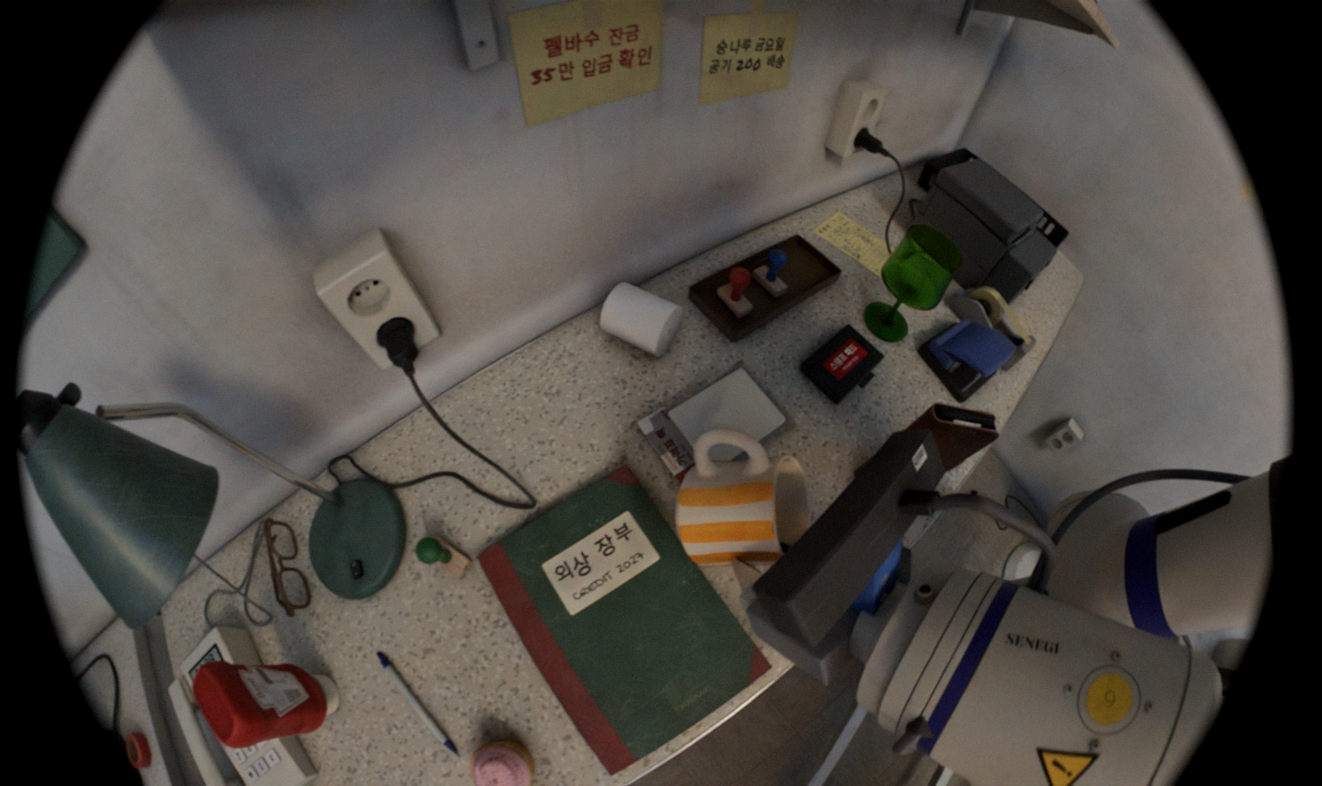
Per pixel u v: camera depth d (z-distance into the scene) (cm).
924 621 15.5
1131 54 33.1
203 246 19.6
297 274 27.6
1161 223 47.5
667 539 41.6
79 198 9.2
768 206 63.3
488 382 51.9
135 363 19.4
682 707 34.0
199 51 10.6
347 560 38.8
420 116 25.3
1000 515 13.5
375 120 23.2
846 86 47.6
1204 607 9.2
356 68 19.2
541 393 51.2
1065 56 46.9
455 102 26.1
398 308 33.5
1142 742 5.8
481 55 23.3
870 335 56.2
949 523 117.4
